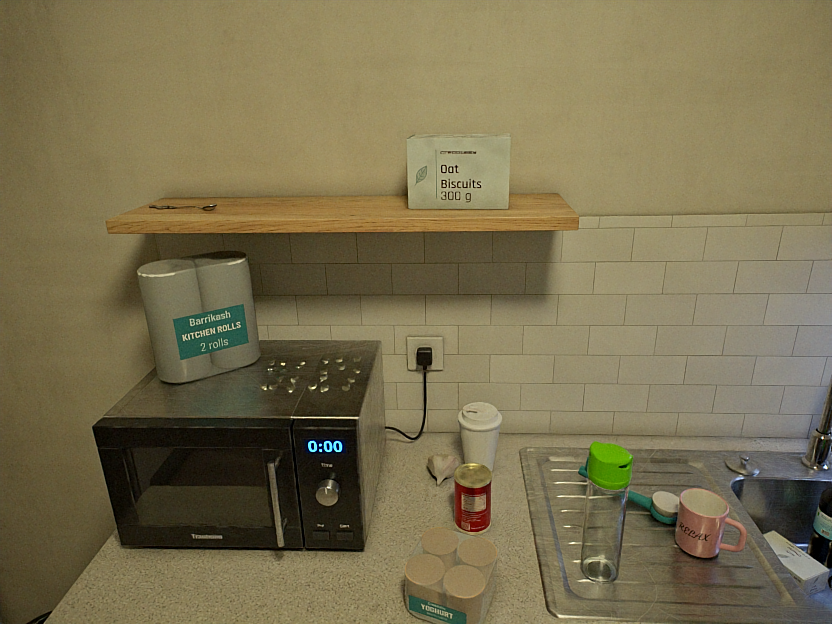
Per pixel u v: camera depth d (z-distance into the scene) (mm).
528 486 1273
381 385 1338
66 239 1361
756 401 1402
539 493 1253
